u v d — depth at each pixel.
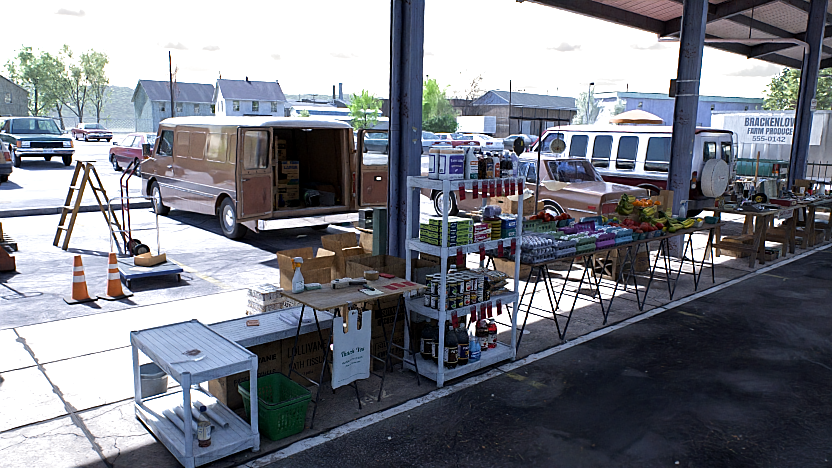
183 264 7.660
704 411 3.917
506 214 5.142
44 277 6.868
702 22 8.095
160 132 11.255
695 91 8.247
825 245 10.105
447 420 3.715
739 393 4.204
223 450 3.174
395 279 4.157
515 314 4.648
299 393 3.603
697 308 6.246
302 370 4.090
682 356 4.881
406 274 4.331
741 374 4.540
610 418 3.791
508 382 4.297
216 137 9.458
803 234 9.714
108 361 4.508
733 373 4.556
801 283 7.423
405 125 5.039
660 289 6.979
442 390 4.142
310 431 3.542
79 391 3.996
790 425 3.754
